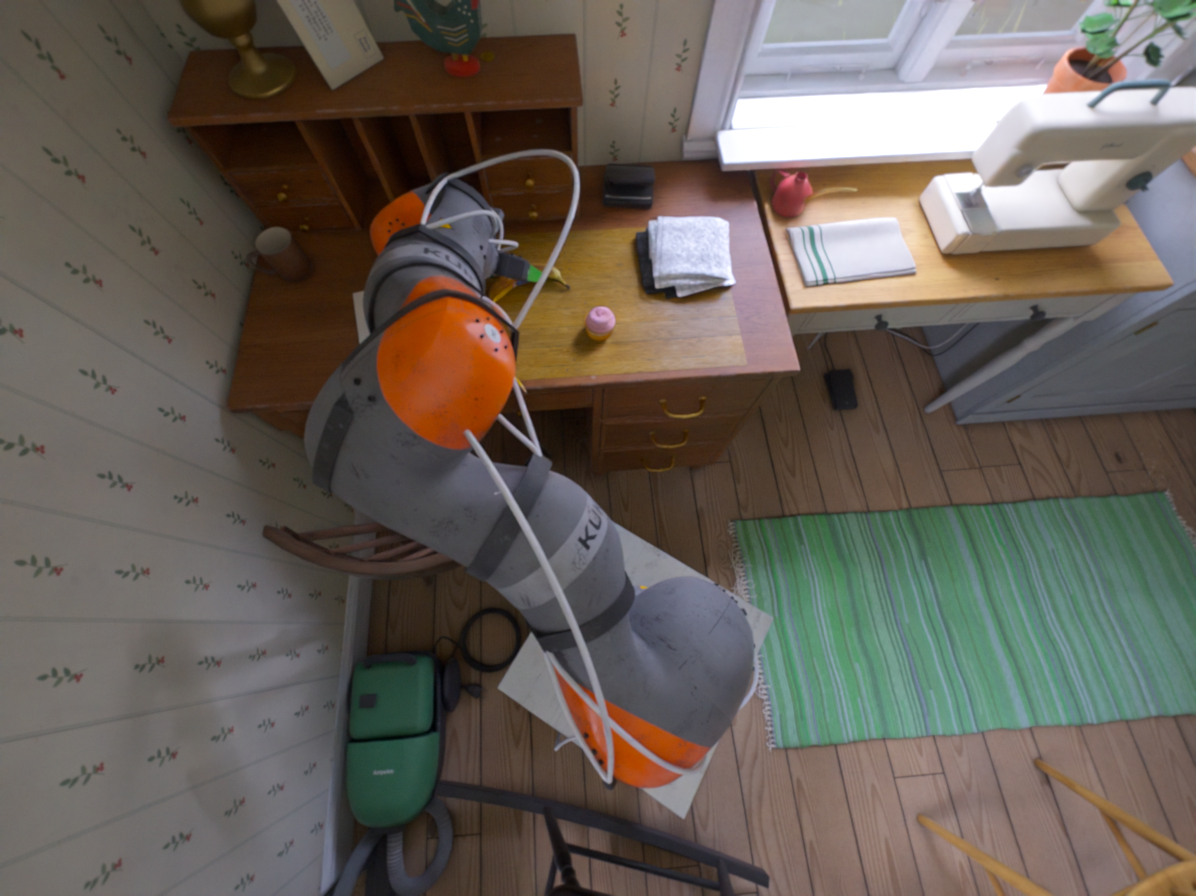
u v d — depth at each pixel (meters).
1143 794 1.345
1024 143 0.873
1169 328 1.224
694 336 0.988
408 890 1.193
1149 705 1.419
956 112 1.126
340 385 0.402
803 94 1.144
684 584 0.571
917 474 1.673
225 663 0.910
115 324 0.735
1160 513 1.623
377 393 0.384
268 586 1.050
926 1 1.013
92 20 0.732
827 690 1.429
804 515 1.615
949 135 1.098
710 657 0.506
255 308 1.008
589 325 0.953
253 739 0.970
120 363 0.739
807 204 1.131
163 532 0.794
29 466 0.605
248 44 0.791
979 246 1.053
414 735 1.246
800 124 1.109
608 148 1.144
